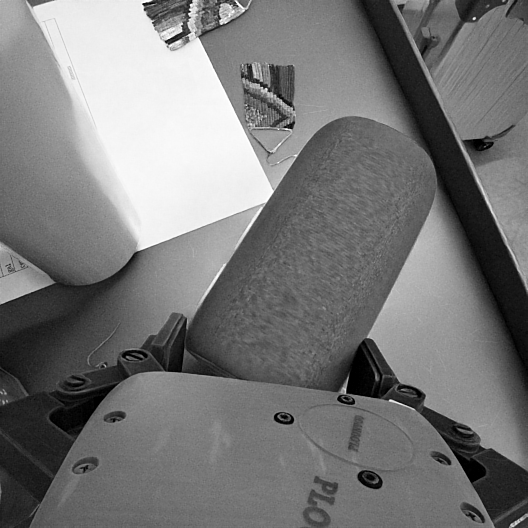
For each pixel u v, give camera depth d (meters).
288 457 0.096
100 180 0.186
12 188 0.145
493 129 1.185
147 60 0.307
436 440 0.118
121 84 0.301
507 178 1.287
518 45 0.878
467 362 0.260
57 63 0.142
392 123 0.304
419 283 0.272
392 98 0.310
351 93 0.309
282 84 0.308
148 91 0.300
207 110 0.298
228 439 0.100
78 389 0.140
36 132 0.136
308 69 0.313
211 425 0.106
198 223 0.275
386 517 0.084
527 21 0.812
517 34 0.848
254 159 0.290
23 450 0.113
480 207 0.263
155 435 0.100
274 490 0.085
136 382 0.126
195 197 0.280
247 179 0.285
